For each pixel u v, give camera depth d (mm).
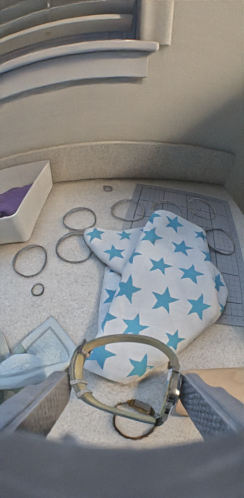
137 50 162
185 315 204
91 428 157
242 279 265
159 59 185
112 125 316
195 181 419
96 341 126
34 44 142
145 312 210
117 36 167
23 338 209
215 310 206
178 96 256
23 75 173
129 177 409
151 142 336
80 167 375
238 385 151
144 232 267
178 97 258
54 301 240
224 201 377
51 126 298
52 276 261
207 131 322
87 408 170
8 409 51
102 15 97
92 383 187
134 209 342
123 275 229
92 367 178
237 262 283
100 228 288
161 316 205
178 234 277
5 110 235
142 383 189
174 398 90
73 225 319
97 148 338
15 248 289
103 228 316
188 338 199
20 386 136
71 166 370
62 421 158
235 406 59
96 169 384
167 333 197
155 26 116
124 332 200
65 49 140
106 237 278
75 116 288
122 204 354
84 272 267
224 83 213
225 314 234
